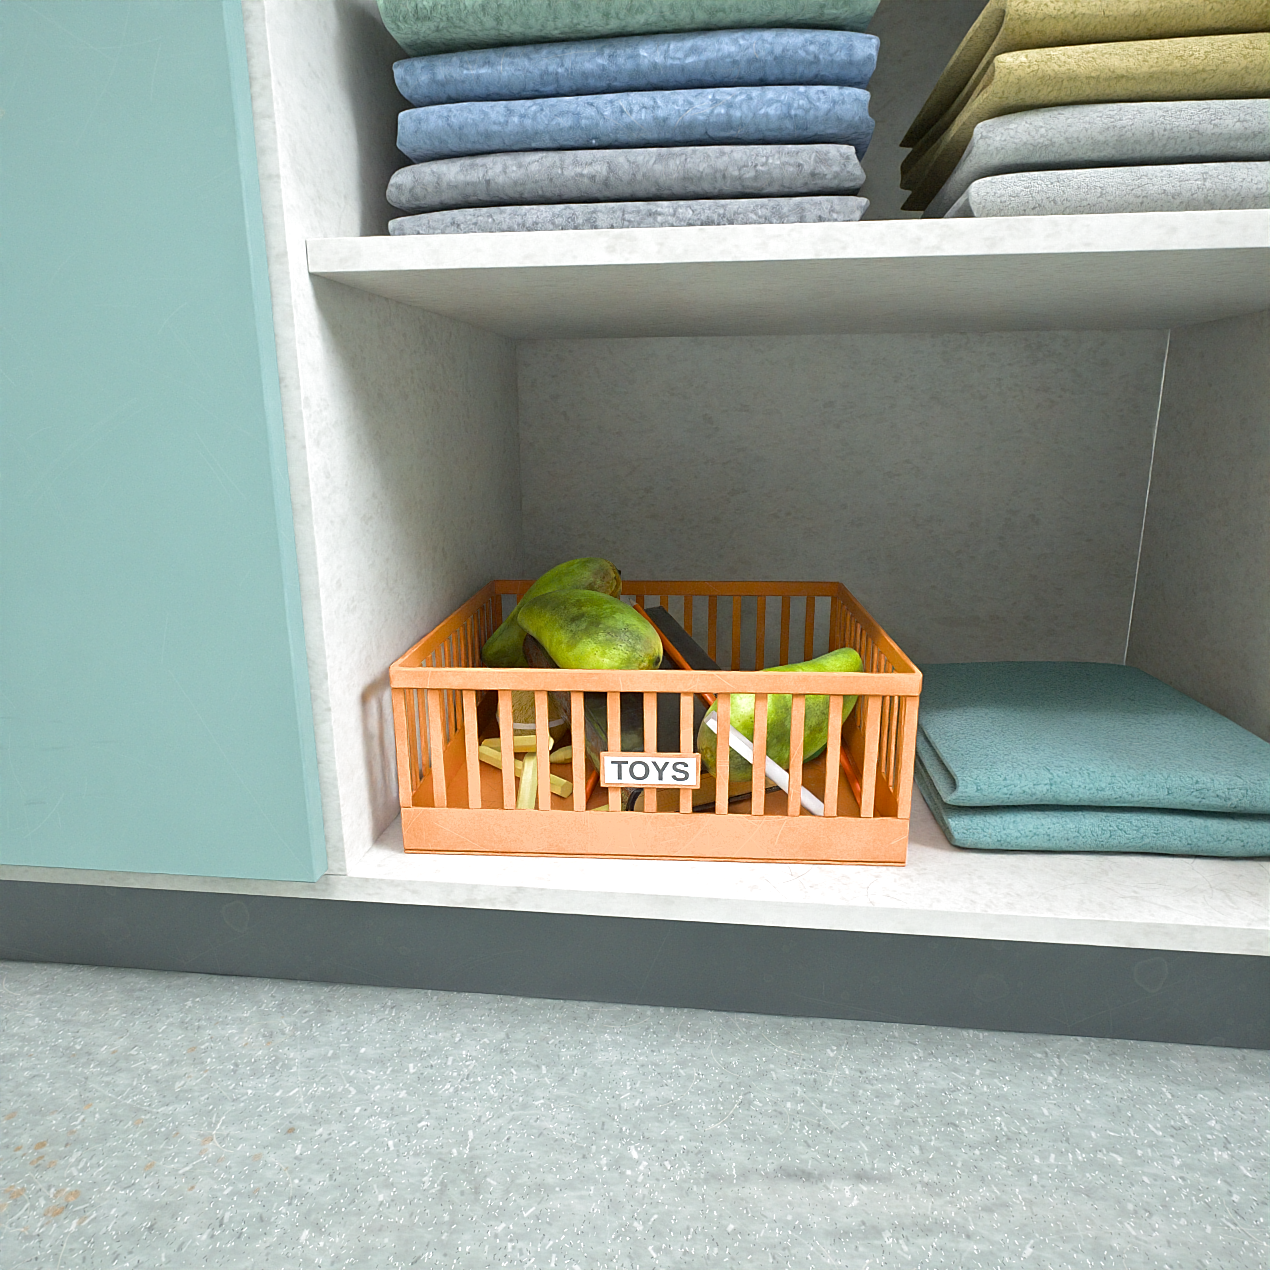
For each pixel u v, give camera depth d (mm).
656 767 561
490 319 745
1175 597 852
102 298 470
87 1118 522
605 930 606
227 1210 461
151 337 472
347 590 552
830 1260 432
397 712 565
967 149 507
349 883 563
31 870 590
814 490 954
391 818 633
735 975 603
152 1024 602
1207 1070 554
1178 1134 505
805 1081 547
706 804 635
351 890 564
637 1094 538
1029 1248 437
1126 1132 507
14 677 533
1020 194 460
